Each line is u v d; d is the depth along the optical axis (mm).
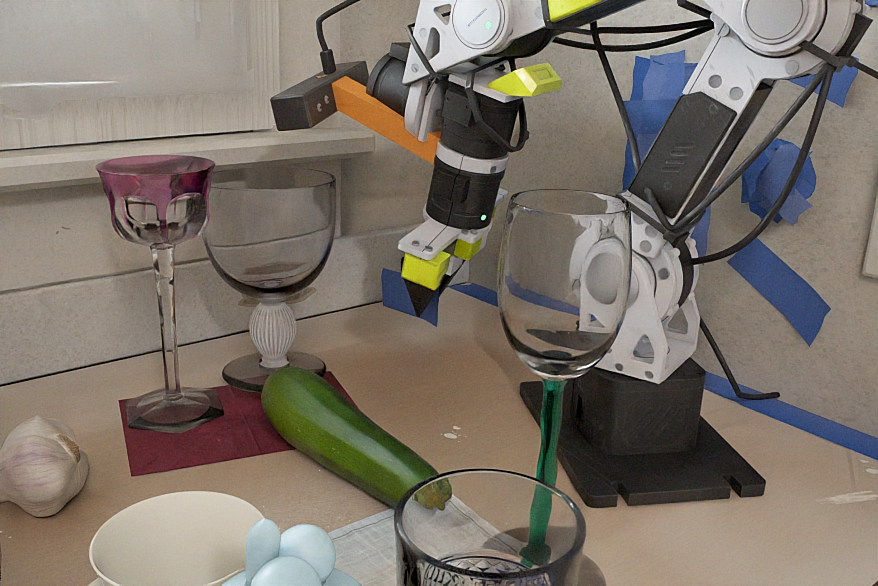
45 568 468
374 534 509
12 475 492
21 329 696
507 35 576
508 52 596
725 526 529
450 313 897
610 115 804
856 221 636
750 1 477
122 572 400
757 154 495
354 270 899
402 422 654
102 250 723
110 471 571
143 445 604
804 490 573
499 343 819
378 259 915
